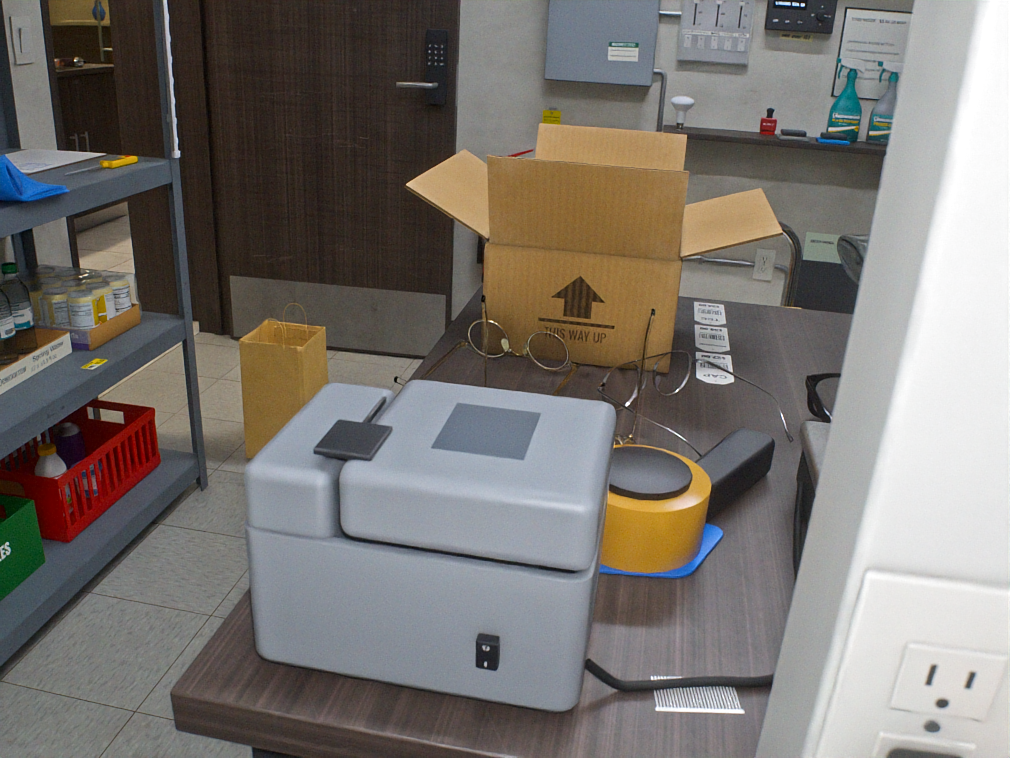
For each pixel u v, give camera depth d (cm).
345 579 46.3
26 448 221.2
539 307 95.0
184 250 216.3
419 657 47.4
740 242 88.4
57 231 239.0
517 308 95.6
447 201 95.5
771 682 50.5
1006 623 27.1
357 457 44.7
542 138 117.8
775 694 37.9
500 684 47.0
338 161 313.3
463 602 45.4
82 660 176.0
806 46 290.6
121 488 214.9
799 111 298.8
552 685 46.4
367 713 47.3
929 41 25.7
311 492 45.0
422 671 47.7
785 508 69.8
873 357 28.6
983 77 22.0
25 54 216.4
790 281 198.3
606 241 90.3
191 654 179.9
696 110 305.2
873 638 28.2
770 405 88.7
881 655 28.4
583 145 116.8
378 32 294.1
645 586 59.4
